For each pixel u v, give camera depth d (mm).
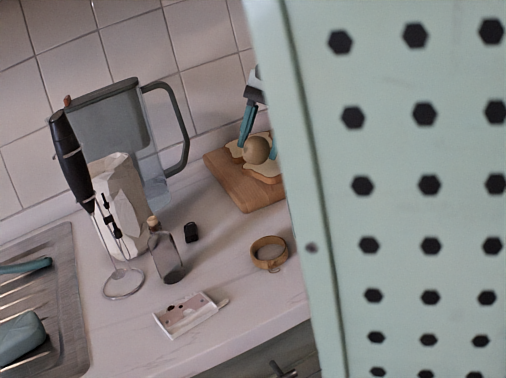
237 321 552
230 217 791
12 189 925
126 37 931
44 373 524
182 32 978
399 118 140
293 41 143
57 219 977
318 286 186
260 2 138
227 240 727
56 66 887
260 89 724
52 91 900
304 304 555
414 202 152
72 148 575
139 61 961
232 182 865
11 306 701
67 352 557
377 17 127
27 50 848
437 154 140
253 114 748
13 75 851
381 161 151
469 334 168
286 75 147
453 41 120
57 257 810
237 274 640
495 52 116
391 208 157
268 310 557
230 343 528
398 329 183
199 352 517
